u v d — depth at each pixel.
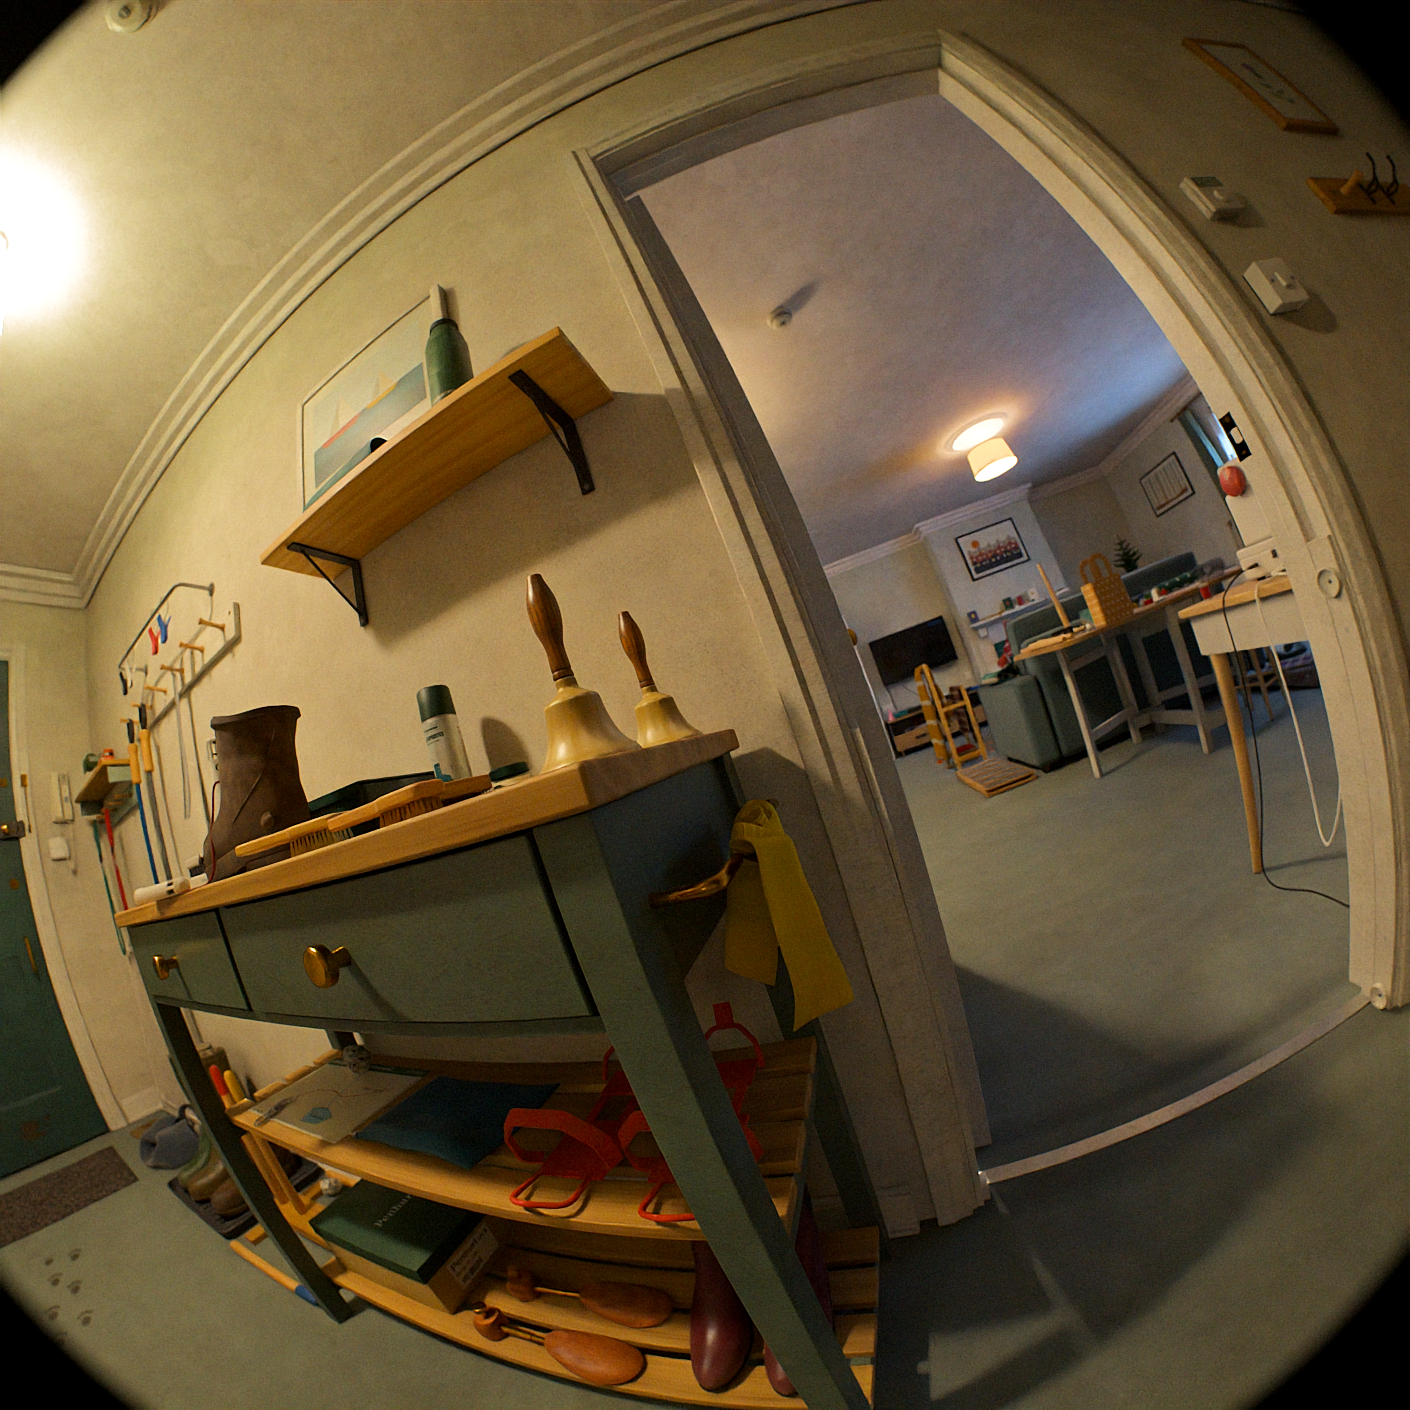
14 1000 0.782
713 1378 0.281
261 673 0.933
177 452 1.208
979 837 2.184
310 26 0.402
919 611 5.898
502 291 0.779
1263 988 0.552
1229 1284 0.173
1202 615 0.924
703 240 1.439
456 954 0.286
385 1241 0.472
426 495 0.749
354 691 0.830
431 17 0.504
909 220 1.472
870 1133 0.558
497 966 0.276
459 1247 0.497
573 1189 0.350
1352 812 0.433
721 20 0.641
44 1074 0.758
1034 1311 0.291
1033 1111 0.639
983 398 3.028
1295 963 0.540
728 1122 0.259
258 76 0.446
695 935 0.351
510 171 0.809
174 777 1.092
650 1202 0.312
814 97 0.665
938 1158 0.510
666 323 0.668
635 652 0.557
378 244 0.924
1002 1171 0.545
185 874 1.079
